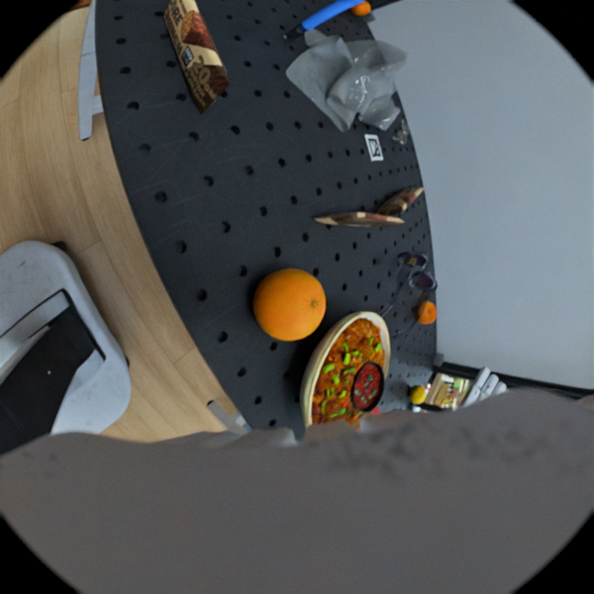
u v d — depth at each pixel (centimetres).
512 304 58.4
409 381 69.4
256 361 28.7
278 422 32.3
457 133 47.4
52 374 25.3
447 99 43.2
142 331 84.9
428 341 78.3
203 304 23.5
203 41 12.8
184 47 13.9
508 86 28.8
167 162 18.8
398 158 50.4
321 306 24.5
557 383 51.2
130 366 81.8
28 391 17.6
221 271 24.4
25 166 41.0
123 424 78.8
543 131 29.0
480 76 32.5
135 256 80.2
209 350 24.3
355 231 39.7
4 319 27.2
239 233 25.3
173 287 21.1
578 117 17.9
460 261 66.5
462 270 67.3
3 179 34.8
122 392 49.6
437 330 84.7
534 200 40.8
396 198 44.1
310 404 27.5
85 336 41.2
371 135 41.5
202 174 21.4
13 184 39.1
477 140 44.5
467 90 37.8
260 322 24.5
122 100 14.0
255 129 24.5
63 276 38.3
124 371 50.4
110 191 69.0
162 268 20.2
